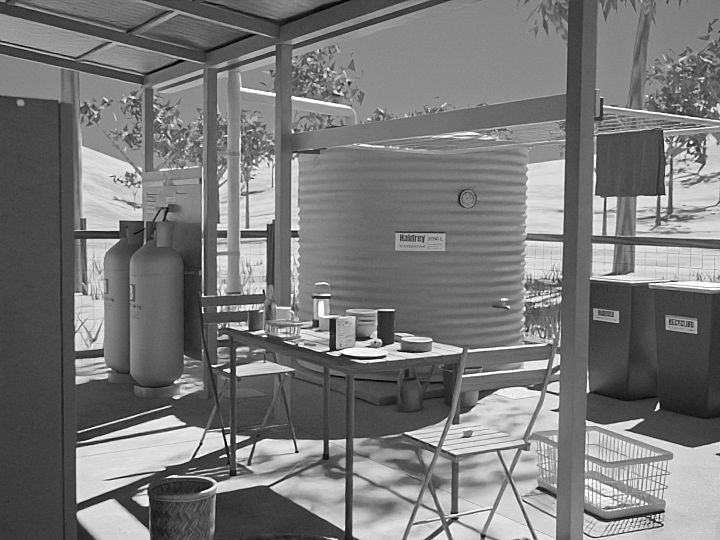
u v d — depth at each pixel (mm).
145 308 6008
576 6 3171
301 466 4459
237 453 4689
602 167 4398
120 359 6531
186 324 6327
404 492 4058
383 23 4499
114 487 4089
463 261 6380
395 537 3491
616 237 6870
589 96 3188
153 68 6712
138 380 6091
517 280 6792
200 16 4778
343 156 6453
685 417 5645
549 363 3133
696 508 3878
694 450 4846
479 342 6482
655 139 4151
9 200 1157
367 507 3845
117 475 4276
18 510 1186
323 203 6598
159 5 4652
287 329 4267
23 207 1167
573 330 3222
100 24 5562
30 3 5247
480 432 3338
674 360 5760
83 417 5475
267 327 3969
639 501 3916
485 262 6469
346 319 3668
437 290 6330
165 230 6079
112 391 6278
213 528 3199
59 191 1192
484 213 6427
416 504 3185
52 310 1196
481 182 6395
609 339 6205
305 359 3646
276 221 5146
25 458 1187
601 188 4408
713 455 4747
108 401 5945
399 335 3877
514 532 3559
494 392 6359
